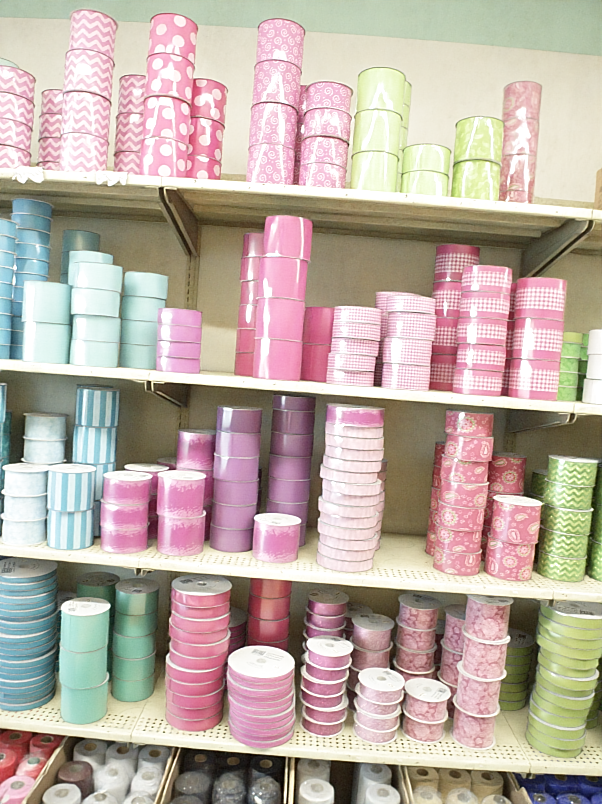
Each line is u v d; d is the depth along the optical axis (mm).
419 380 1573
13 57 2082
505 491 1747
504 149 1757
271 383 1541
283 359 1573
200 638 1631
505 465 1743
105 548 1618
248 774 1722
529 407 1533
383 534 1998
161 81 1511
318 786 1621
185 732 1640
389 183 1533
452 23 2048
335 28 2056
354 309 1561
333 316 1705
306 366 1730
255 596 1799
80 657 1615
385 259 1972
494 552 1644
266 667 1631
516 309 1611
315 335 1713
